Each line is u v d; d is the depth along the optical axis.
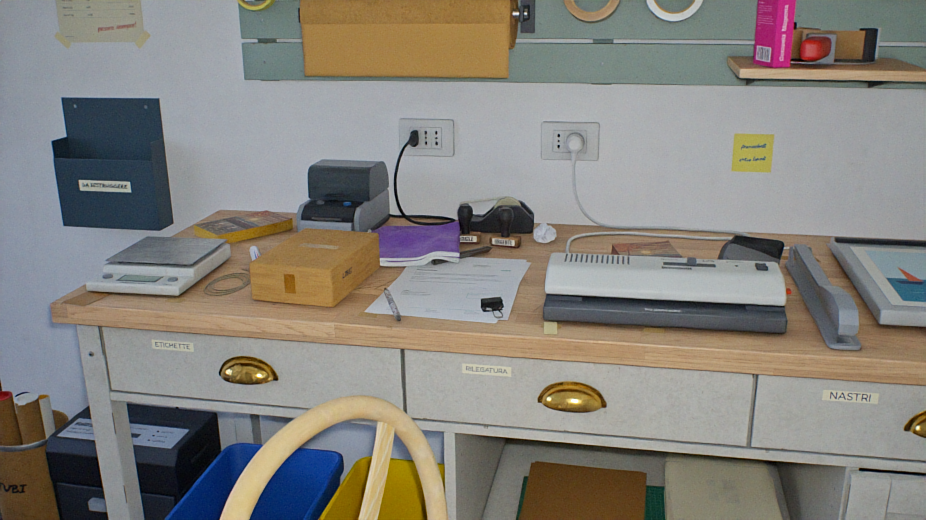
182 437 1.964
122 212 1.956
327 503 1.788
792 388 1.230
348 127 1.854
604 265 1.321
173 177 1.974
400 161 1.855
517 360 1.302
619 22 1.652
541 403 1.316
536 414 1.324
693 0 1.614
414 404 1.361
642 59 1.665
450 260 1.558
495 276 1.503
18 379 2.246
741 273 1.280
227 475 1.895
